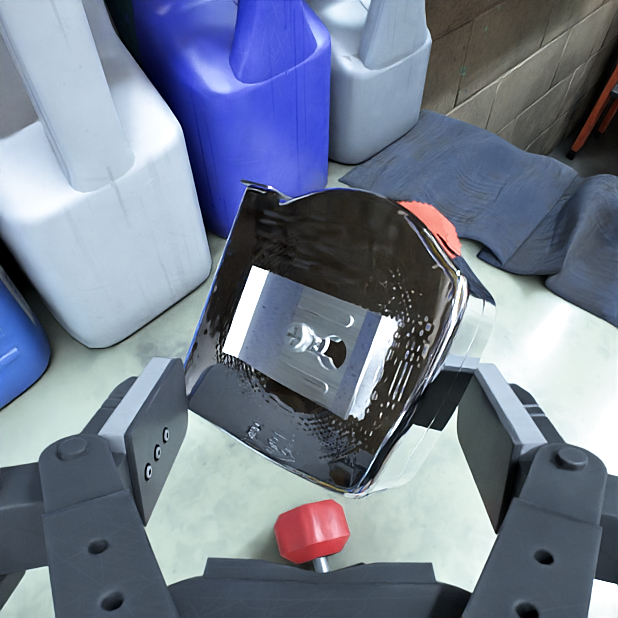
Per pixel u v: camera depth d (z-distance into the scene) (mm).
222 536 272
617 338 347
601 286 366
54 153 250
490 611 53
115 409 102
